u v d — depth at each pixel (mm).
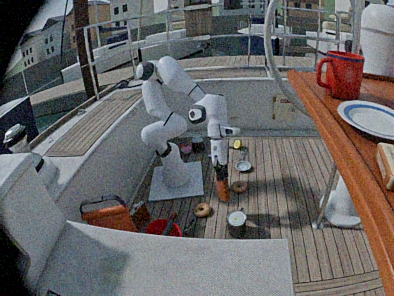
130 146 1227
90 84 4203
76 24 3267
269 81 1603
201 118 908
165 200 1194
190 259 449
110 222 720
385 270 136
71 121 1156
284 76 1620
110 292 358
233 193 1237
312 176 1334
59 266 380
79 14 3158
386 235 147
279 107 1713
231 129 894
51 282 334
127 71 6059
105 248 453
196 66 5435
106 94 1555
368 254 854
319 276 802
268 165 1437
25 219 335
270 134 1765
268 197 1204
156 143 1085
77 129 1038
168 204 1169
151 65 965
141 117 1364
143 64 960
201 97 1034
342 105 346
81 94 4986
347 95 402
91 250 441
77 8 3047
